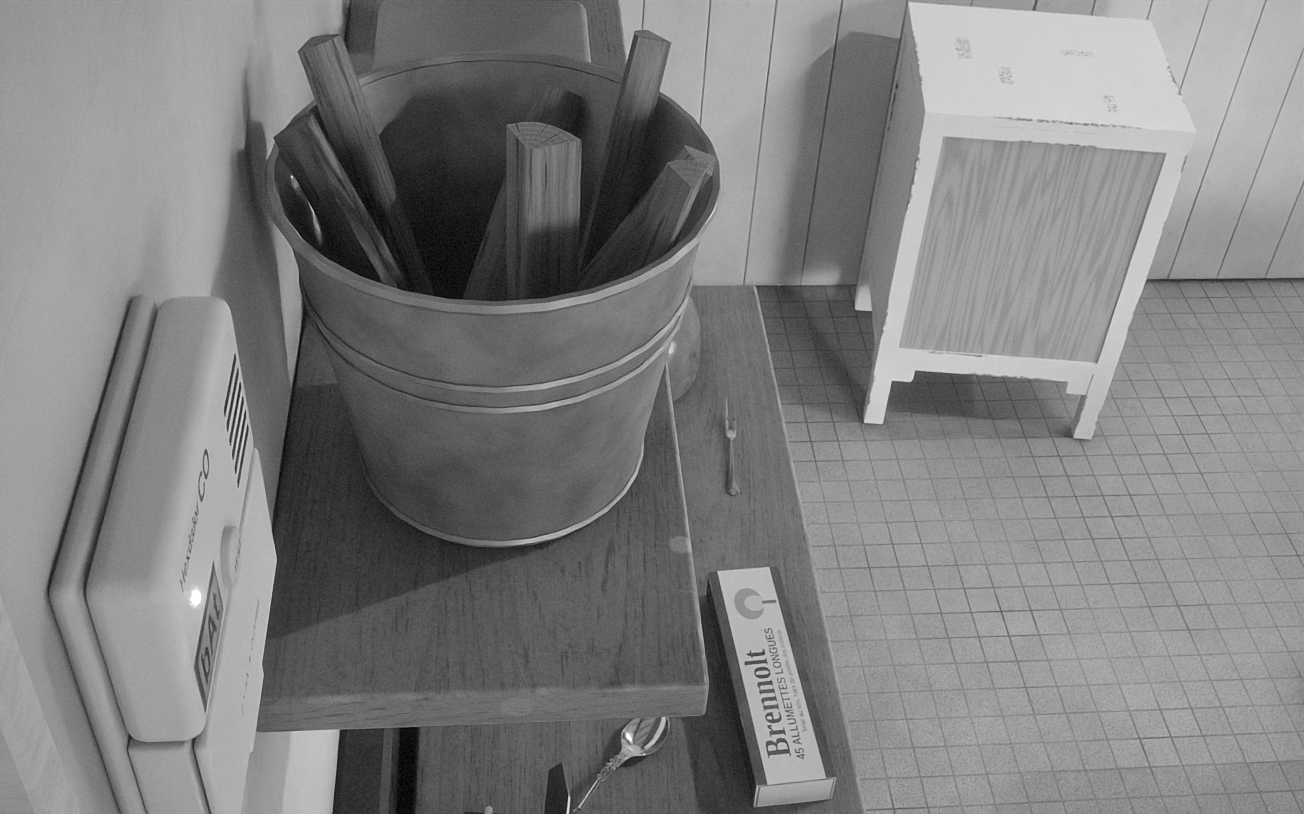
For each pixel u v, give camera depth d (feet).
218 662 1.423
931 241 8.058
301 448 2.448
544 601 2.238
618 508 2.389
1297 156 9.575
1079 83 7.814
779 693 3.905
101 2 1.394
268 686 2.095
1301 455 8.970
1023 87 7.749
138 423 1.347
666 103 2.256
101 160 1.387
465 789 3.750
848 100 9.003
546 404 2.045
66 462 1.265
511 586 2.255
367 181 2.229
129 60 1.494
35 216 1.192
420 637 2.174
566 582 2.268
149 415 1.353
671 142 2.266
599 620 2.217
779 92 8.924
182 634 1.262
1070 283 8.202
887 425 8.956
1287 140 9.484
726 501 4.548
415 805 3.710
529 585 2.259
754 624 4.072
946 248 8.084
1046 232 7.985
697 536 4.434
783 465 4.679
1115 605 8.001
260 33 2.288
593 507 2.324
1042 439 8.943
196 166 1.806
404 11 3.081
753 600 4.135
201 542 1.336
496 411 2.033
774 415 4.849
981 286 8.243
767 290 9.868
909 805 7.006
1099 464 8.810
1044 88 7.754
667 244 1.998
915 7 8.340
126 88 1.481
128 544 1.238
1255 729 7.447
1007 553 8.237
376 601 2.219
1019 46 8.074
